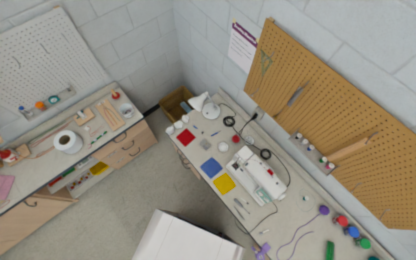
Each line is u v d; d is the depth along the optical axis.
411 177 0.908
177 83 2.553
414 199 0.959
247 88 1.496
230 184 1.610
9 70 1.216
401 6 0.622
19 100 1.382
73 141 1.571
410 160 0.859
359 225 1.453
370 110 0.863
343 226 1.521
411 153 0.838
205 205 2.241
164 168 2.379
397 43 0.684
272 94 1.318
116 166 2.172
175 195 2.271
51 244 2.057
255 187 1.525
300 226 1.512
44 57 1.291
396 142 0.859
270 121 1.587
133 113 1.779
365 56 0.788
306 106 1.141
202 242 1.130
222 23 1.325
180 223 1.162
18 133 1.594
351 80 0.885
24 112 1.467
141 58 1.871
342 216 1.467
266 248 1.439
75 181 2.155
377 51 0.743
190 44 1.851
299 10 0.880
